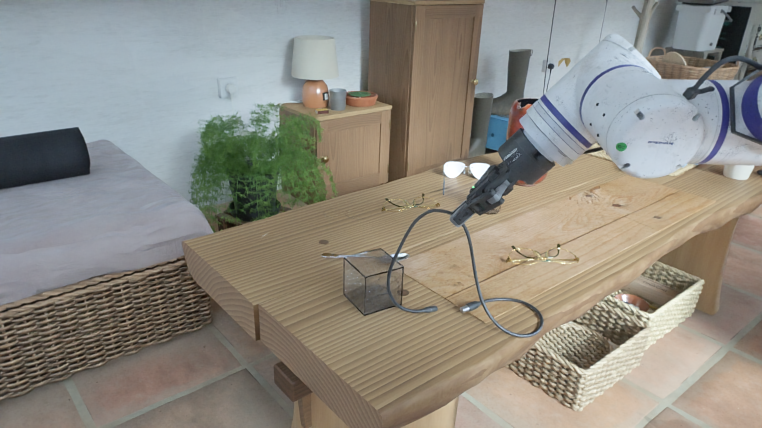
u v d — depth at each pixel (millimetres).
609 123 649
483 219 1340
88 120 2247
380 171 2875
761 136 618
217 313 1895
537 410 1527
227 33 2487
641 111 615
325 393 865
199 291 1731
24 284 1398
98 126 2278
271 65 2674
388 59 2798
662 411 1541
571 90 763
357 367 835
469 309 969
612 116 647
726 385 1648
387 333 914
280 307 973
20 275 1387
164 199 1667
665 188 1559
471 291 1035
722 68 4093
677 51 4782
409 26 2632
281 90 2753
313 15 2728
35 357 1477
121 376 1601
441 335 914
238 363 1666
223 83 2521
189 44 2399
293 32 2690
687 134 626
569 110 763
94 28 2154
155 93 2377
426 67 2751
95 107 2248
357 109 2678
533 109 801
